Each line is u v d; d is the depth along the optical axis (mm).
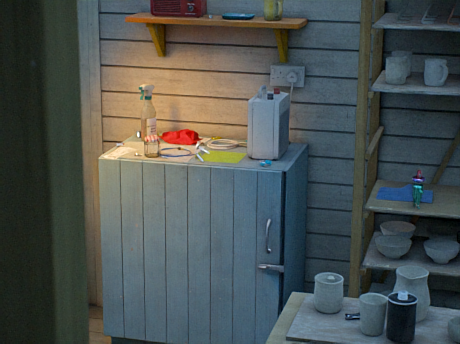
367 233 4335
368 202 3924
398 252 3937
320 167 4354
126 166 4045
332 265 4464
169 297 4156
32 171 777
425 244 3978
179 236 4068
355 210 3839
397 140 4234
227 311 4104
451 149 4170
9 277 809
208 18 4162
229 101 4380
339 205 4379
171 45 4380
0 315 821
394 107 4201
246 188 3936
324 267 4476
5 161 781
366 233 4337
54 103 772
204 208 4006
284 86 4298
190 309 4146
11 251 802
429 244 4003
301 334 2633
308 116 4306
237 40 4296
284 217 3948
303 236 4391
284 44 4226
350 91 4229
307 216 4431
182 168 3983
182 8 4176
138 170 4036
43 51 749
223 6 4272
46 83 757
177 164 3985
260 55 4288
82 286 858
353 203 3833
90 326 4597
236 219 3983
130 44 4428
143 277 4162
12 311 817
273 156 4025
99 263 4757
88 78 4512
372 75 4143
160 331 4211
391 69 3780
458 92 3649
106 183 4089
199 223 4029
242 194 3947
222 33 4305
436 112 4159
